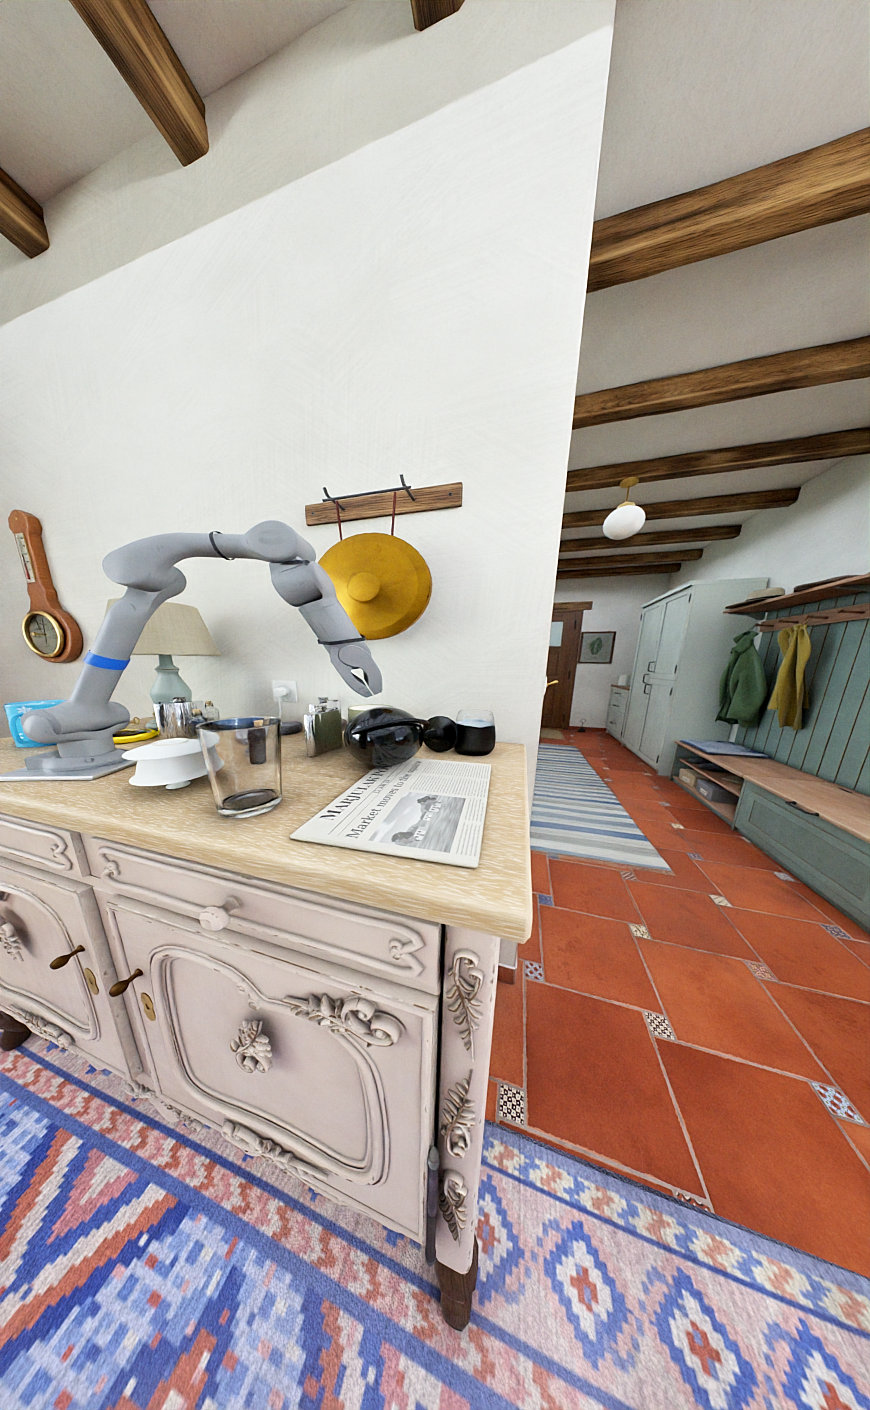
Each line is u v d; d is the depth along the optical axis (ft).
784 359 3.722
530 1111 2.115
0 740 2.271
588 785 7.798
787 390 3.927
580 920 3.699
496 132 1.730
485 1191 1.785
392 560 2.150
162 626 2.389
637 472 5.749
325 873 0.908
